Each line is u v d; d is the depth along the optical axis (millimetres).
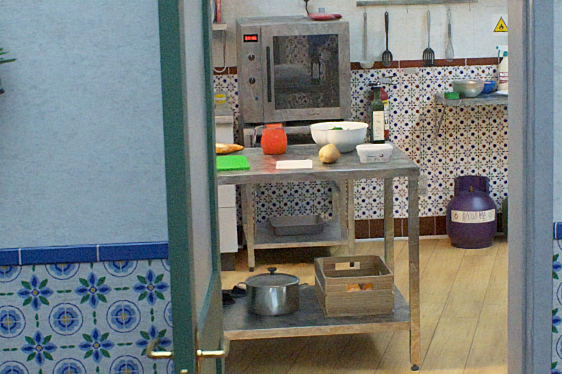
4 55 3463
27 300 3572
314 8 8055
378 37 8117
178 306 2730
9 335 3585
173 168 2679
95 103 3505
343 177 5702
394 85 8175
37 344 3595
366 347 6240
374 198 8289
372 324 5840
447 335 6382
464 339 6311
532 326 3710
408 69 8134
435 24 8132
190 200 2770
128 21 3474
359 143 6130
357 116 8190
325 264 6311
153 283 3592
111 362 3621
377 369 5925
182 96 2654
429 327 6518
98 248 3555
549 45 3563
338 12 8071
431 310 6805
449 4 8117
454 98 7859
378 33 8113
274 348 6268
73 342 3602
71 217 3552
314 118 7555
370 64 8054
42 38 3464
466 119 8249
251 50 7463
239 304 6193
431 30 8136
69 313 3588
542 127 3601
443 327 6511
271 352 6210
